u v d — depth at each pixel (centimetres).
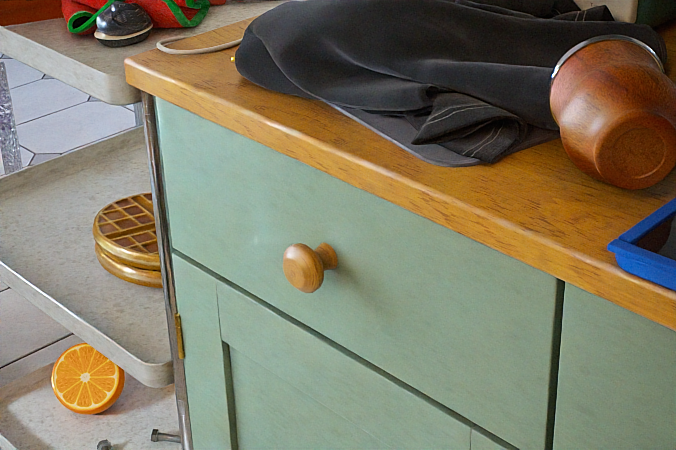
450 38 86.6
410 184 78.2
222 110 91.2
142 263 134.2
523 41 89.1
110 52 117.5
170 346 118.5
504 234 73.3
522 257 72.9
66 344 218.3
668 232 68.8
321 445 103.3
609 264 68.3
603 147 71.6
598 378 74.6
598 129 72.4
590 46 77.8
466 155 80.2
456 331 83.2
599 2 99.5
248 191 96.2
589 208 74.2
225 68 96.6
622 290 67.9
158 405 169.0
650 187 76.4
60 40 120.9
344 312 92.3
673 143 71.6
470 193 76.4
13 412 168.5
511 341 79.3
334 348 95.2
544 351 77.3
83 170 165.2
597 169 72.6
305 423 104.0
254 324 102.8
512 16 90.4
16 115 311.2
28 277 140.6
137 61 98.5
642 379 71.9
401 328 87.7
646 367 71.3
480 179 78.0
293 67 88.6
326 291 93.1
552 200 75.2
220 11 127.4
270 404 107.3
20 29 124.2
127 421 166.0
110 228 139.1
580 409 76.8
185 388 120.3
